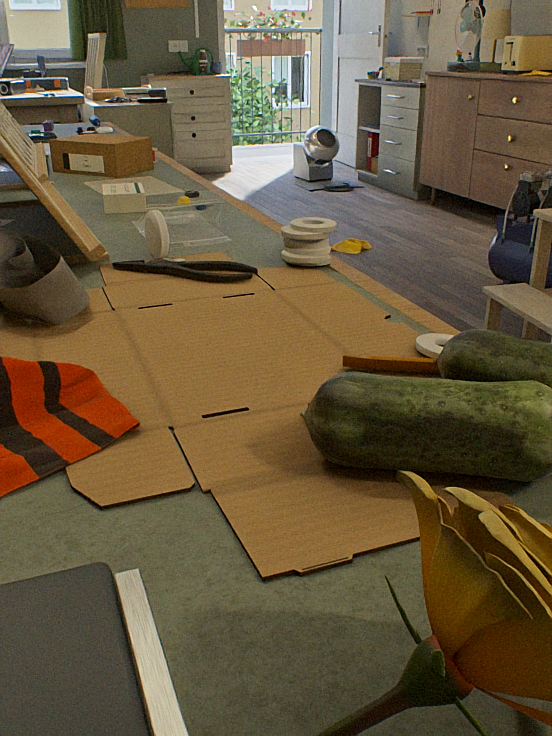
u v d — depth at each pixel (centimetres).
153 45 556.8
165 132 355.0
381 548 34.2
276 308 64.8
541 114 347.1
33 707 17.5
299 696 26.7
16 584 21.5
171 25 555.7
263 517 36.3
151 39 554.6
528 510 37.1
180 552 34.3
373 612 30.6
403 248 363.9
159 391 49.6
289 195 493.5
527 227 267.8
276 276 73.7
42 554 34.3
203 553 34.2
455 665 21.7
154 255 80.9
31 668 18.6
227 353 55.5
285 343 57.3
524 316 208.1
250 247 85.5
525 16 408.2
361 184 528.8
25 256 64.2
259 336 58.7
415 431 37.5
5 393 44.7
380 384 38.9
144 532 35.7
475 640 20.6
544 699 20.0
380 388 38.6
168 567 33.3
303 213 441.0
